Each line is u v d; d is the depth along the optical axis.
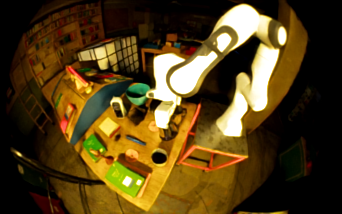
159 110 0.369
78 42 1.786
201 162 1.164
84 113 0.504
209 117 0.670
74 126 0.441
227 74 3.073
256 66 0.273
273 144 1.176
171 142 0.551
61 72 1.515
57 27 0.723
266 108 0.940
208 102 0.777
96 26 1.883
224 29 0.155
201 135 0.572
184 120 0.660
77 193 0.620
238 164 1.076
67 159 0.937
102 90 0.598
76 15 1.026
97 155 0.335
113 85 0.682
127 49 1.650
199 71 0.216
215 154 1.231
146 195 0.342
